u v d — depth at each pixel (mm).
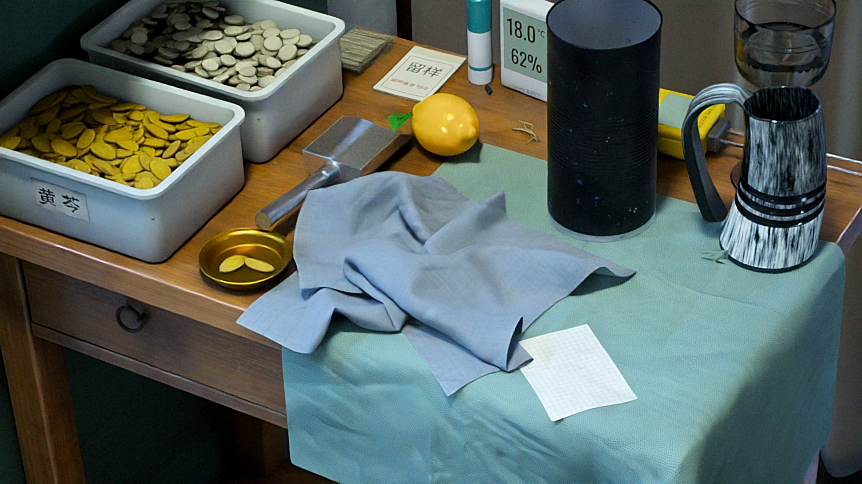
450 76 2167
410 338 1823
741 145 2017
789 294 1859
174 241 1931
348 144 2062
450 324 1799
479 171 2030
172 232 1923
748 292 1865
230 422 2664
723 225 1948
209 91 2030
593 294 1871
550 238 1930
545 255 1866
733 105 2581
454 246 1917
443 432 1804
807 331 1874
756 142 1829
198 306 1899
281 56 2090
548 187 1947
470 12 2109
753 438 1825
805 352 1885
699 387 1759
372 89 2155
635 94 1850
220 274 1907
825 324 1925
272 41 2103
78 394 2346
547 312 1853
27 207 1968
